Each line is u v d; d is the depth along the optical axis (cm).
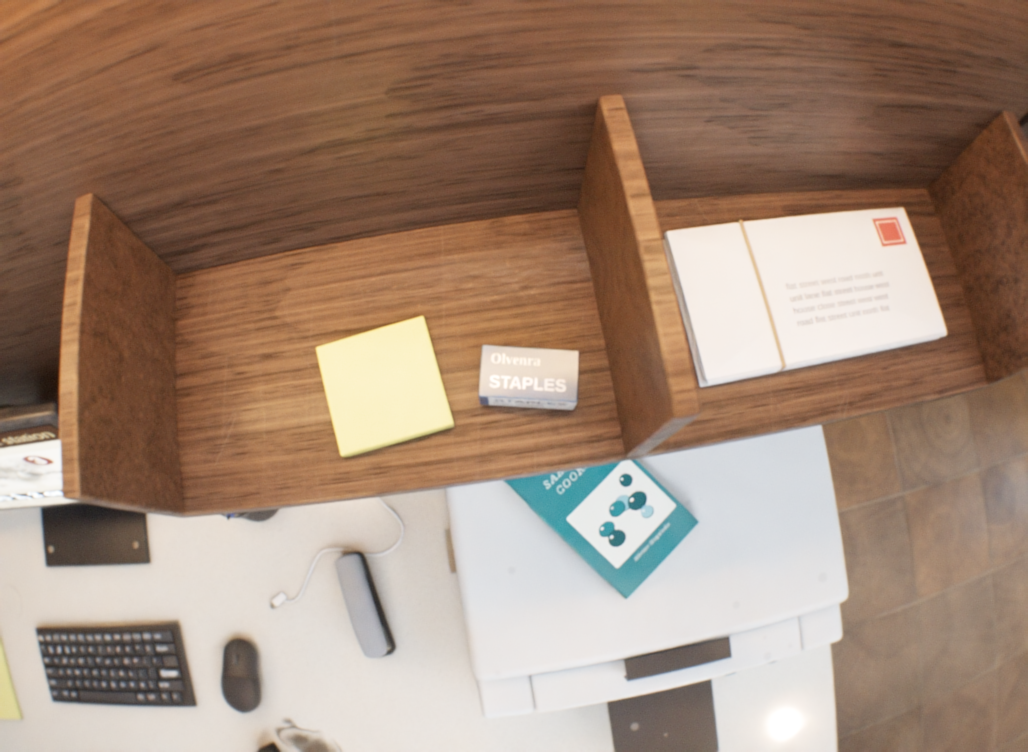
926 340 46.8
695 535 71.2
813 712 84.1
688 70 34.0
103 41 23.4
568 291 47.6
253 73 28.9
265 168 37.3
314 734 83.4
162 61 26.1
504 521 71.5
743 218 49.2
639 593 69.7
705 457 73.2
